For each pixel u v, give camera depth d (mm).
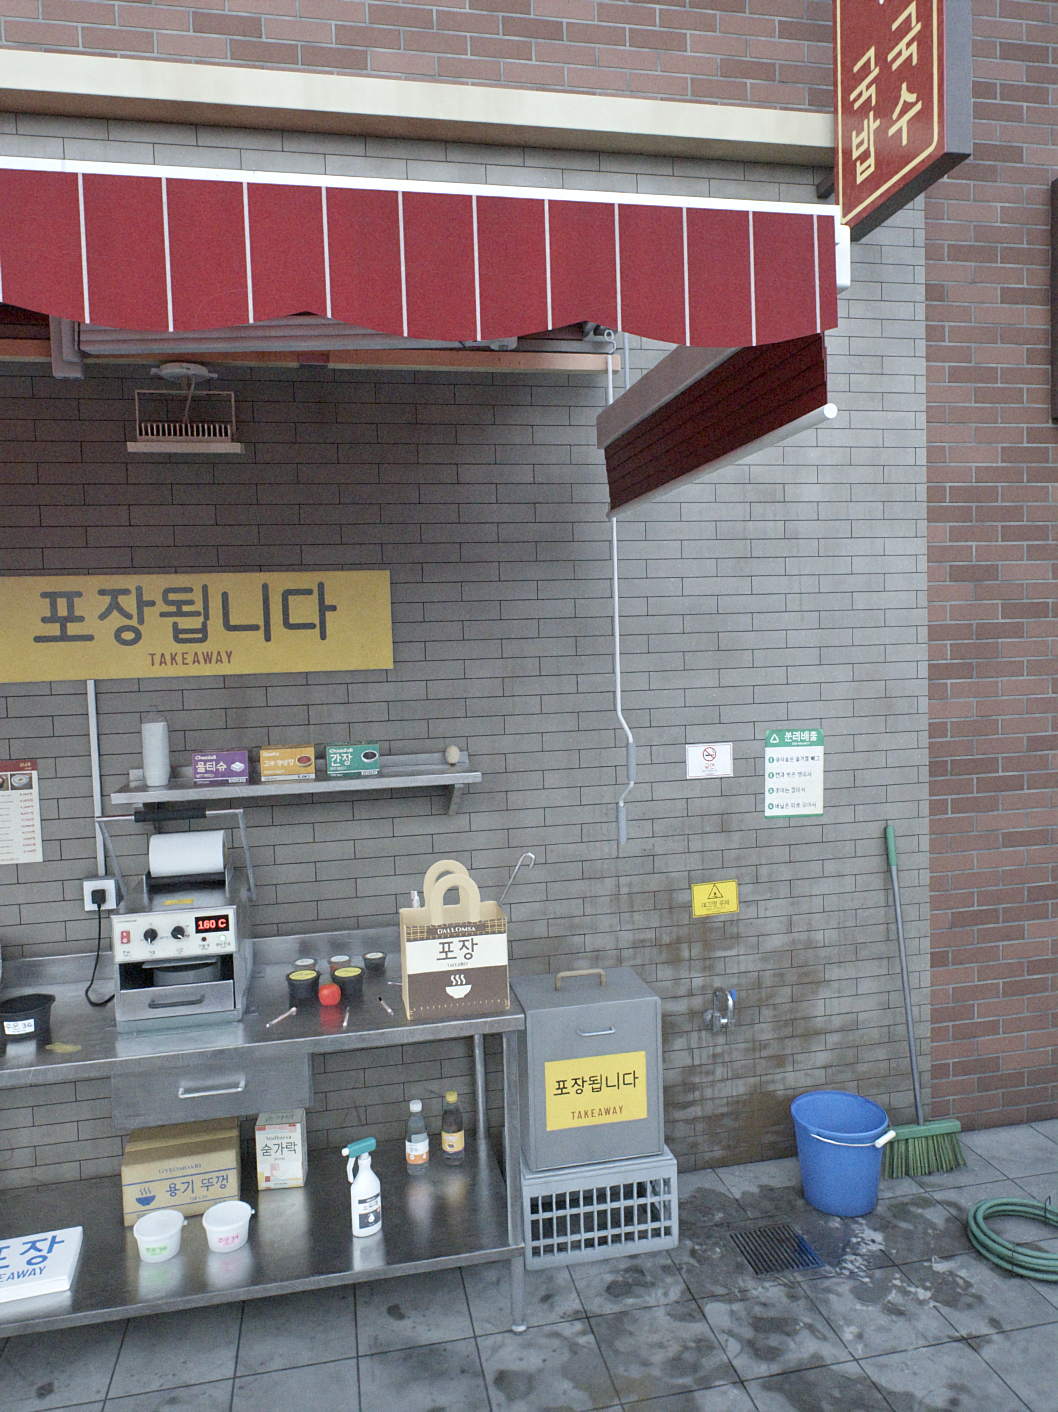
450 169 2926
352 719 2955
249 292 1322
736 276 1455
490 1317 2575
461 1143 2890
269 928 2940
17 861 2789
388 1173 2853
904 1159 3180
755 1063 3274
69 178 1274
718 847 3208
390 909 3008
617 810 2944
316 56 2835
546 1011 2756
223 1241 2494
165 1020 2417
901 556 3281
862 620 3265
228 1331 2554
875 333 3220
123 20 2731
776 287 1468
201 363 2691
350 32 2850
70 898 2825
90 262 1281
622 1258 2803
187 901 2489
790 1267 2738
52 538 2765
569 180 2997
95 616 2793
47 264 1270
